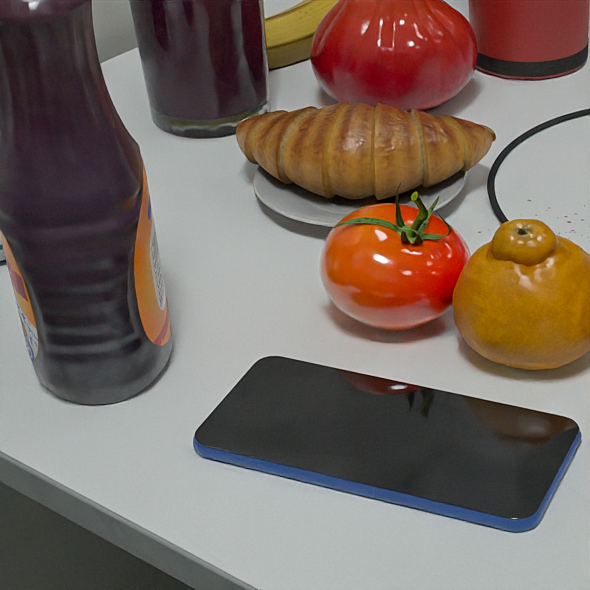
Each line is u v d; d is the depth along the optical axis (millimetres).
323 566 576
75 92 605
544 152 869
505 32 938
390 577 570
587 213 806
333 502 609
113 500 614
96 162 615
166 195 838
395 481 606
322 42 890
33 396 678
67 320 634
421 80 876
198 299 744
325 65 887
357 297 682
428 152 788
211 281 758
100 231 618
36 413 667
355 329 717
